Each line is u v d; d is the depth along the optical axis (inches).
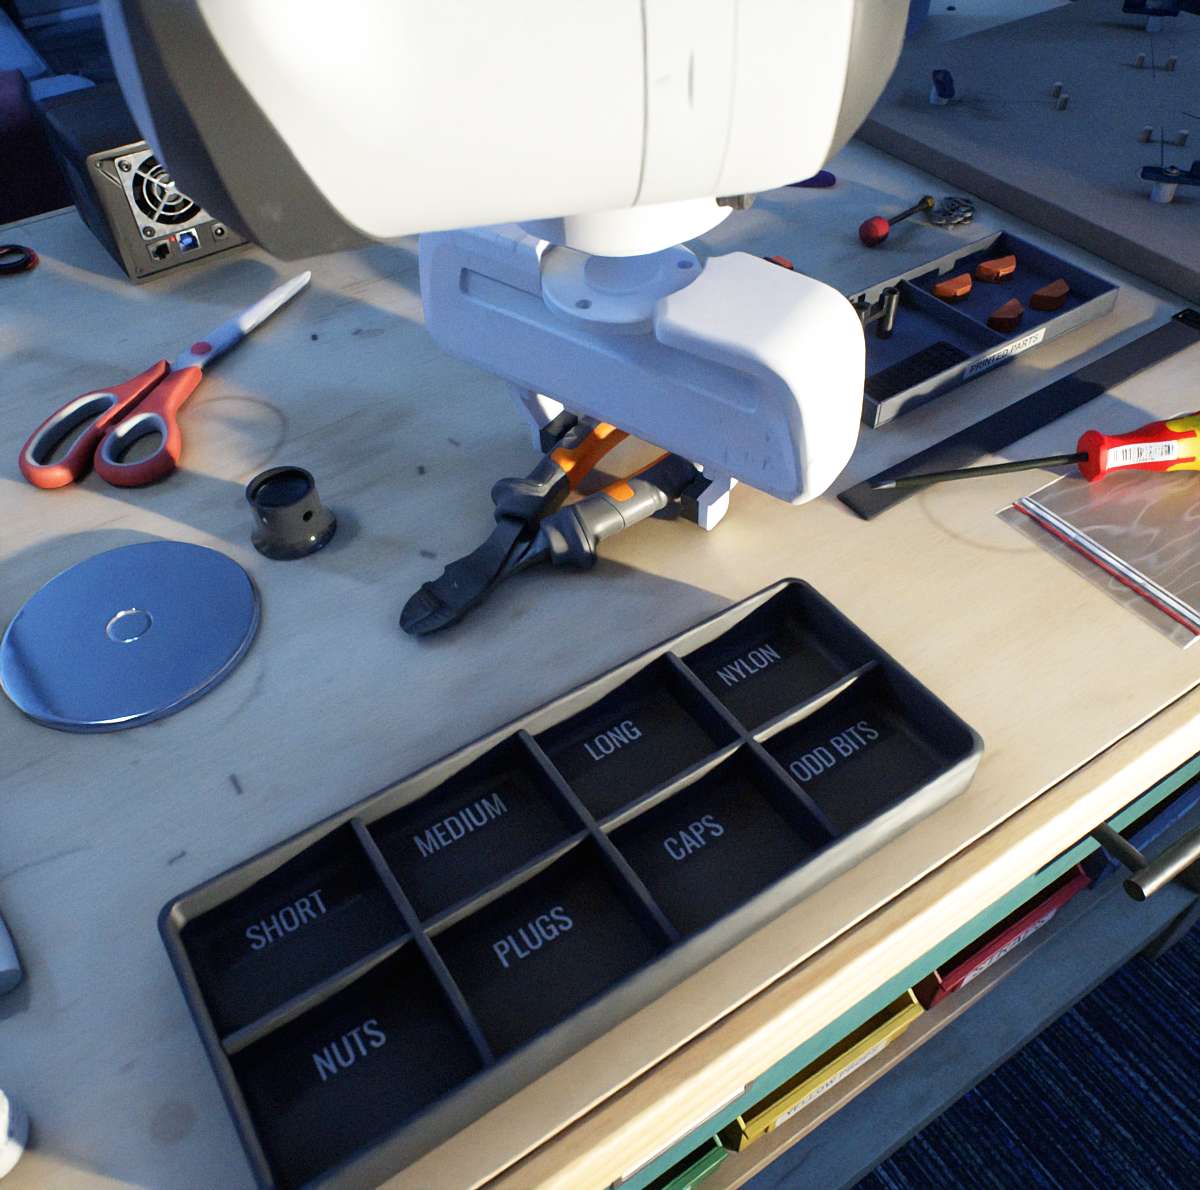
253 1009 12.89
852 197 27.42
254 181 8.81
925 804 14.07
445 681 16.58
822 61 8.86
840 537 18.58
